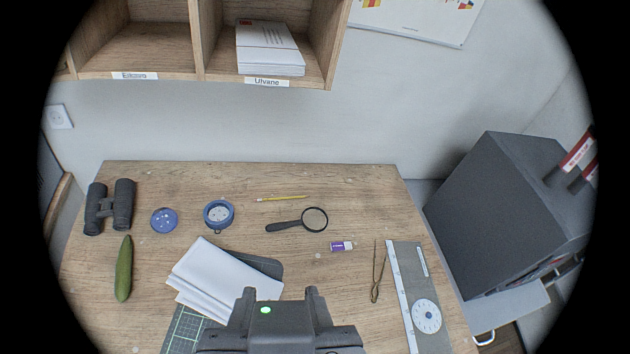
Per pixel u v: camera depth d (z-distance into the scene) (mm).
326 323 166
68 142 648
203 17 324
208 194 719
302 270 622
